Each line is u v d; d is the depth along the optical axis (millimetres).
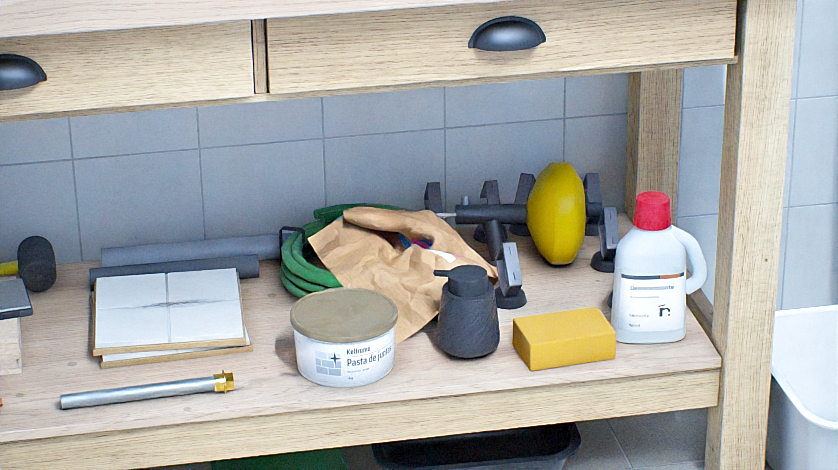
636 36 2699
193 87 2615
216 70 2611
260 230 3345
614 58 2706
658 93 3253
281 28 2603
